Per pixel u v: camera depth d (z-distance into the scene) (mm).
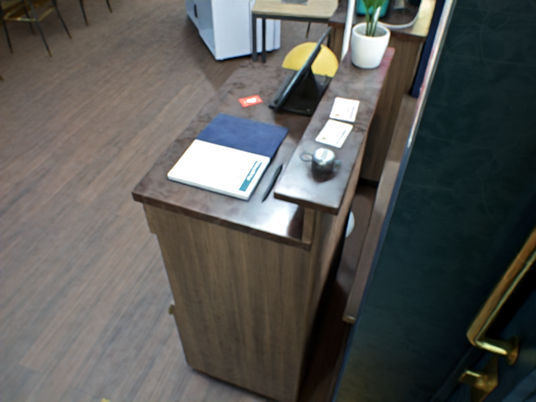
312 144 928
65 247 2118
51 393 1628
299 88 1298
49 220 2241
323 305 1559
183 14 4104
